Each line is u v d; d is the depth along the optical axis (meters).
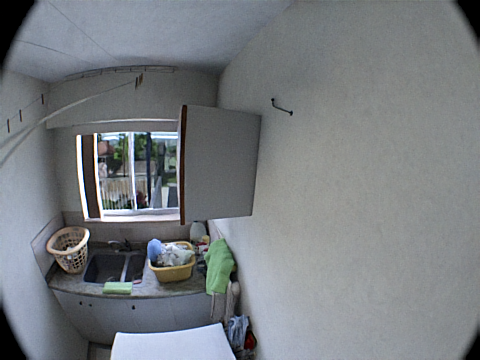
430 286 0.120
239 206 0.697
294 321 0.450
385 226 0.228
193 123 0.539
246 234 0.797
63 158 0.891
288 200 0.504
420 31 0.093
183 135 0.535
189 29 0.602
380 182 0.241
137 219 1.390
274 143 0.567
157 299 1.028
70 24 0.206
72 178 0.983
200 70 1.166
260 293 0.669
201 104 1.277
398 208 0.205
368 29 0.199
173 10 0.440
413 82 0.149
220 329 0.807
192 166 0.575
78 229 1.081
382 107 0.221
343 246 0.317
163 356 0.557
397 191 0.208
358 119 0.276
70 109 0.750
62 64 0.439
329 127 0.350
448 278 0.089
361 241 0.276
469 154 0.068
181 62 0.992
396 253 0.201
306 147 0.427
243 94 0.803
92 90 0.823
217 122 0.574
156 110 1.132
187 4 0.419
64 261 0.687
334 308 0.317
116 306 0.877
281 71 0.503
